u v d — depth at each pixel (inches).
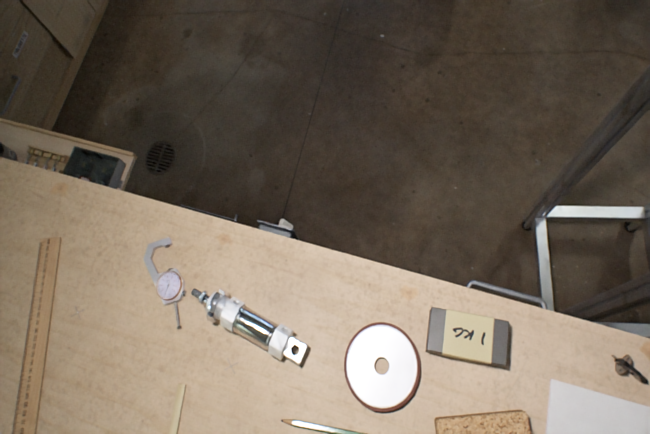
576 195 67.42
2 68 66.43
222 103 78.08
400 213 69.31
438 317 23.11
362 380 23.21
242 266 25.98
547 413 22.24
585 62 73.54
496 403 22.63
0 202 28.78
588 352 22.89
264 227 32.22
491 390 22.83
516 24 76.85
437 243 67.42
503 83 73.90
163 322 25.49
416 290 24.62
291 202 71.58
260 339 23.43
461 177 70.00
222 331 25.02
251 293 25.47
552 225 66.50
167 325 25.42
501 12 77.83
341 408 23.28
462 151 71.21
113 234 27.35
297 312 24.92
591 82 72.42
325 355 24.12
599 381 22.46
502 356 22.27
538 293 59.81
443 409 22.80
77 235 27.58
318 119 75.33
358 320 24.47
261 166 73.89
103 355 25.29
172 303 25.71
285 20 81.81
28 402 24.82
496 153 70.56
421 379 23.31
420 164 71.27
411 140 72.60
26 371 25.33
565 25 75.87
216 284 25.82
